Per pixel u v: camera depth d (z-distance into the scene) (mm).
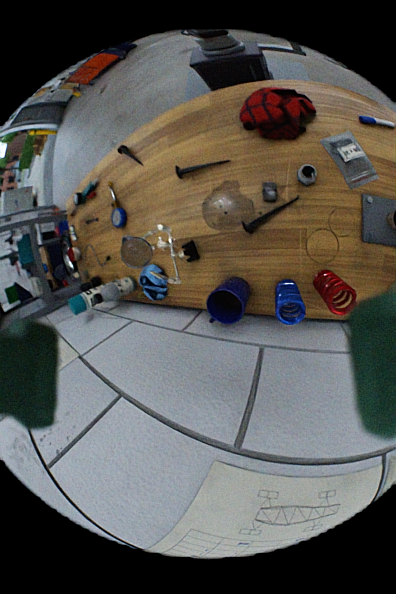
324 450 86
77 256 649
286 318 242
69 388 192
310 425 123
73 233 604
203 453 117
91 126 1156
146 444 126
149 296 456
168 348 310
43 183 2563
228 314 337
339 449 78
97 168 398
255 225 277
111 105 899
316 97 99
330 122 126
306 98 109
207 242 354
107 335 374
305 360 225
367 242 202
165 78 585
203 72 134
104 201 444
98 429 133
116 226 430
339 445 82
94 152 1351
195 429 148
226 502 59
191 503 59
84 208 513
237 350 283
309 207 234
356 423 96
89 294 449
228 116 203
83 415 148
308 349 250
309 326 312
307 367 210
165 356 287
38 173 2704
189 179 305
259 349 276
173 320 426
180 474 93
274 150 211
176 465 103
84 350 309
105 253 548
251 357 259
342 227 218
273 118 157
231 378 222
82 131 1249
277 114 147
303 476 67
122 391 208
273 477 77
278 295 260
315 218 237
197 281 410
